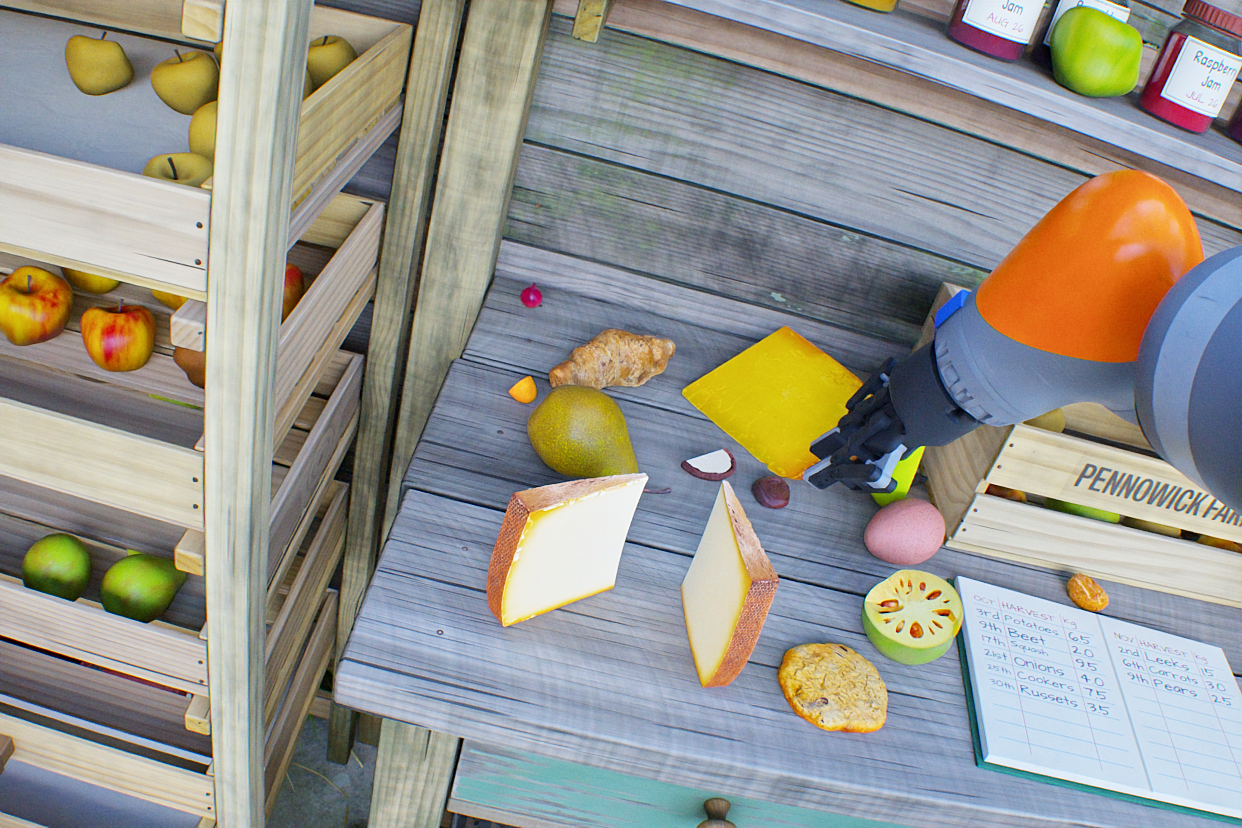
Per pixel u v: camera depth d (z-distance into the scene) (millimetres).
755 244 1137
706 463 918
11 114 720
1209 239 1082
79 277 856
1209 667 849
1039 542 909
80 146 701
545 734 655
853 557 879
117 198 544
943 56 743
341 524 1242
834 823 761
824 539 890
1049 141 1040
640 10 1002
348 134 802
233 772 811
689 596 759
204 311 582
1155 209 572
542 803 770
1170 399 463
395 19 1021
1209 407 432
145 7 915
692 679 715
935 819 683
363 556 1273
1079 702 771
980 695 752
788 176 1090
